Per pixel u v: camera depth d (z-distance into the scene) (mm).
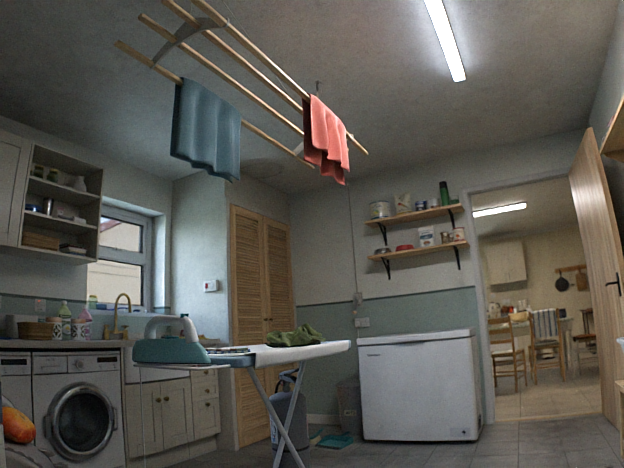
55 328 2126
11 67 1854
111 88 2233
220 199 3420
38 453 1277
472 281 3353
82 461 1900
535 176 3228
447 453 2473
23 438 1215
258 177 3878
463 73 2263
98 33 1761
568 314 6493
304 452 1894
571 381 4090
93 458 1968
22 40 1679
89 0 1540
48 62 1890
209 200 3482
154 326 1149
